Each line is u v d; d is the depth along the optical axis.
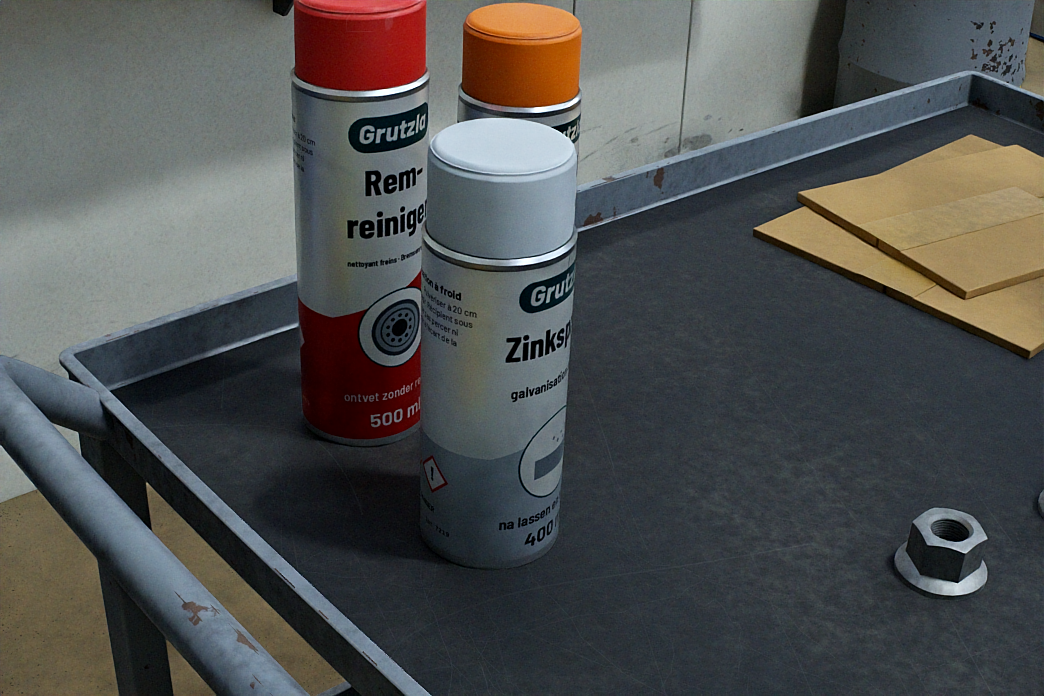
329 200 0.696
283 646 1.916
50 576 2.015
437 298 0.621
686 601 0.663
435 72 2.370
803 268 0.963
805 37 2.958
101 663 1.866
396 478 0.740
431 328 0.632
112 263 2.120
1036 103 1.211
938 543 0.663
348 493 0.727
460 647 0.631
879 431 0.793
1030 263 0.957
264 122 2.194
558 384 0.646
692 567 0.685
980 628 0.649
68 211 2.035
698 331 0.883
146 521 0.828
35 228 2.011
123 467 0.802
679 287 0.933
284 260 2.330
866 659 0.630
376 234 0.704
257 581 0.656
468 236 0.599
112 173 2.057
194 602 0.527
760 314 0.905
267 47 2.140
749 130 2.963
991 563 0.692
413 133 0.691
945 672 0.623
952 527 0.684
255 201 2.244
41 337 2.090
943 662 0.629
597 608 0.657
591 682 0.614
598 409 0.803
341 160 0.683
